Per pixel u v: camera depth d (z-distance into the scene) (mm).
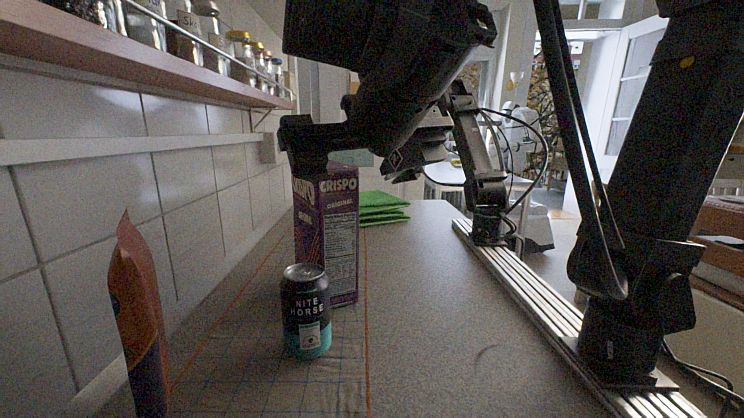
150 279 229
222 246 566
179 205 433
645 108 265
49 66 256
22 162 224
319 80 1796
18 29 169
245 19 680
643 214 257
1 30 171
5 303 225
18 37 184
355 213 430
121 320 218
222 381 325
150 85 375
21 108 235
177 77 316
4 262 224
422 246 701
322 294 335
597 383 296
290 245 708
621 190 275
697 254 259
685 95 240
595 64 3854
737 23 218
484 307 460
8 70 227
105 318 310
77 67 269
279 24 843
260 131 778
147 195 369
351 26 151
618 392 292
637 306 258
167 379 252
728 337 1269
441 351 369
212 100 530
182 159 440
